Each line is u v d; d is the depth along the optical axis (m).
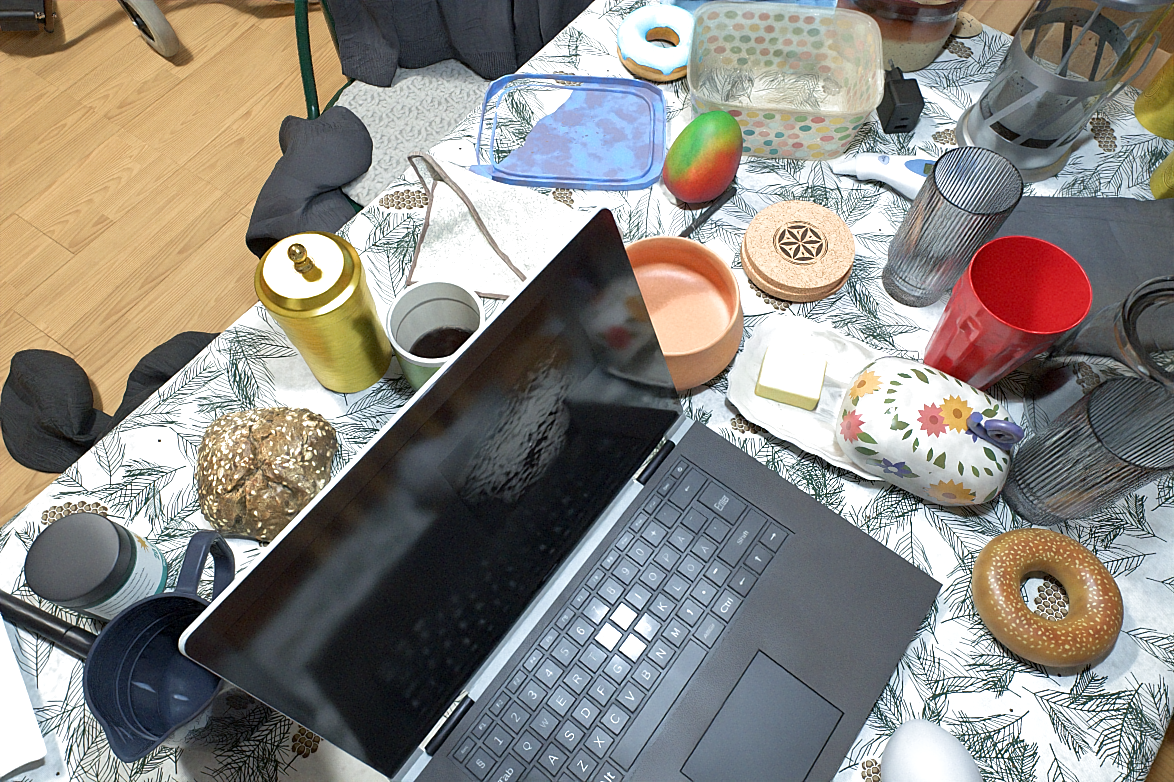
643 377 0.631
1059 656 0.591
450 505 0.519
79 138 1.849
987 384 0.696
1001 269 0.672
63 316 1.641
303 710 0.485
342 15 1.216
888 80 0.850
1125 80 0.889
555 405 0.563
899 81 0.831
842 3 0.861
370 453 0.457
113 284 1.675
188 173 1.805
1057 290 0.652
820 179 0.828
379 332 0.690
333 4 1.201
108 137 1.851
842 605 0.622
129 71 1.942
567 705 0.591
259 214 1.187
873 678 0.599
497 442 0.532
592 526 0.649
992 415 0.640
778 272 0.745
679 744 0.579
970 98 0.877
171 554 0.657
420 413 0.474
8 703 0.590
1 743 0.580
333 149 1.156
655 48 0.859
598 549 0.642
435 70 1.278
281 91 1.915
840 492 0.680
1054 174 0.825
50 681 0.615
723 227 0.802
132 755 0.494
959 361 0.675
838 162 0.837
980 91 0.881
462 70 1.277
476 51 1.222
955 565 0.652
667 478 0.668
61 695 0.610
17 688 0.594
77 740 0.597
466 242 0.785
